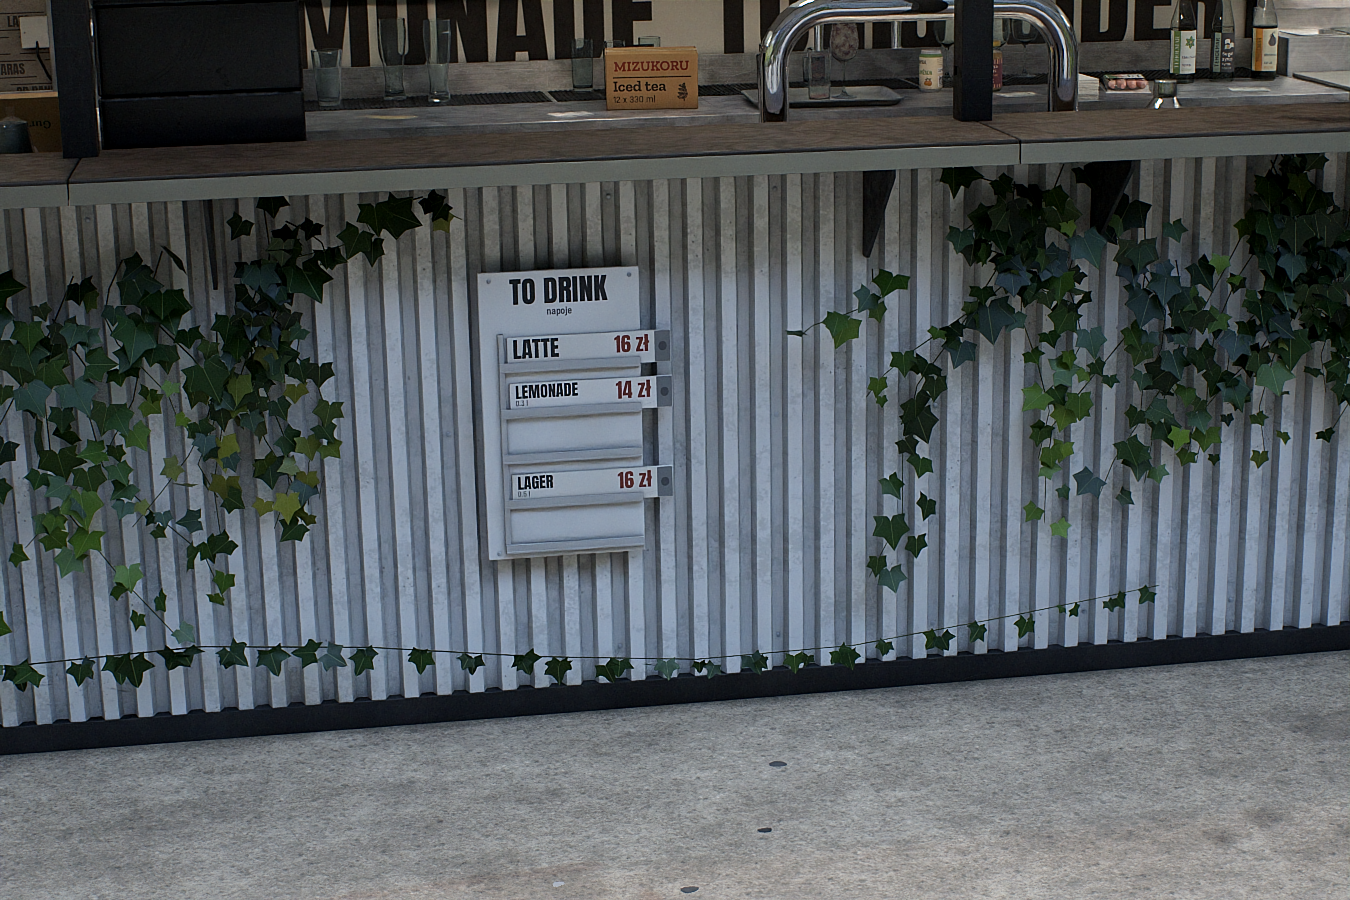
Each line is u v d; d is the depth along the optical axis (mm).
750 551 4431
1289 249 4353
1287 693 4454
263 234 4123
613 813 3976
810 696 4490
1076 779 4077
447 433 4269
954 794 4026
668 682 4447
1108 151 4071
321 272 4086
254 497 4242
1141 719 4342
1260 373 4397
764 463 4370
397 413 4227
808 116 6116
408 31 6573
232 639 4233
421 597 4345
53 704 4274
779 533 4432
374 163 3893
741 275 4289
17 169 3917
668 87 6192
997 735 4281
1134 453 4398
